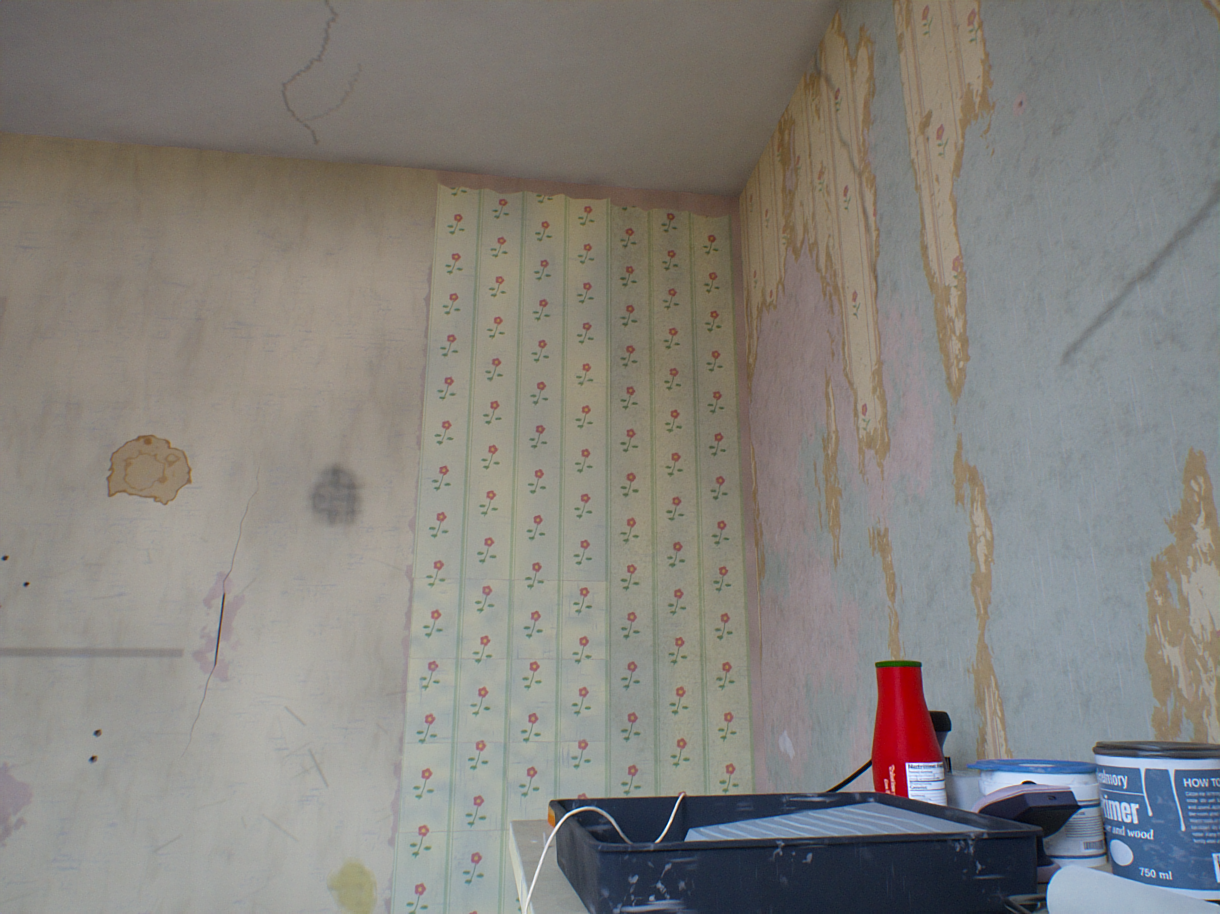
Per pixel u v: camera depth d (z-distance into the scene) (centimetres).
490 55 220.9
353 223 259.8
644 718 233.3
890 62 176.5
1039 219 125.7
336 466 238.9
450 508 240.6
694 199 281.2
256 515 231.9
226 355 242.6
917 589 156.5
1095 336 113.0
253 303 248.0
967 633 139.8
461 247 263.1
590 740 229.5
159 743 213.2
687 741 233.5
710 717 236.2
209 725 216.1
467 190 268.8
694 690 237.5
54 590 219.0
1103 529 110.0
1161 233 102.4
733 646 242.6
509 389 253.0
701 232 278.1
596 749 229.1
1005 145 135.0
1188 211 98.6
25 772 207.0
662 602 242.9
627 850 62.4
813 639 204.6
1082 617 113.2
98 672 215.4
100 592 220.5
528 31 212.9
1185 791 72.7
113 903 202.5
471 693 228.0
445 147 257.8
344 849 213.3
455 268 260.9
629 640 238.5
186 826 209.2
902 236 168.1
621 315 265.4
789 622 221.1
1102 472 110.6
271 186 258.8
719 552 249.5
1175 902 51.9
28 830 203.8
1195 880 70.9
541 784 224.5
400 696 225.1
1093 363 113.1
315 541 232.5
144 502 228.3
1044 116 125.5
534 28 212.0
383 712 223.4
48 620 216.8
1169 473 99.7
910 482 160.8
